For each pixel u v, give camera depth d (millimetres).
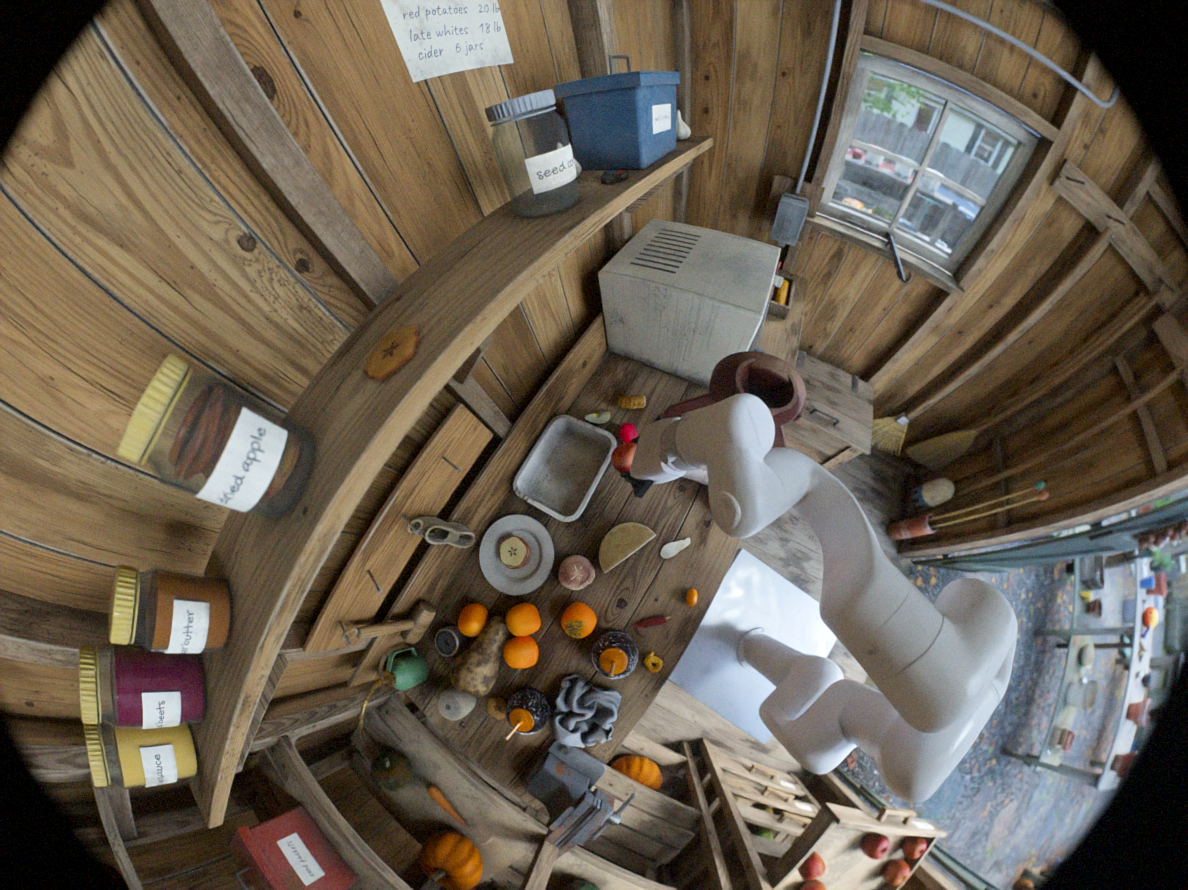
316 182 140
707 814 449
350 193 200
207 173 75
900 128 1078
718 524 273
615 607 531
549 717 444
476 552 635
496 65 211
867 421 899
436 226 311
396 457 433
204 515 177
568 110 255
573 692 438
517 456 642
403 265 303
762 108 475
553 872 240
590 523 621
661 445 378
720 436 264
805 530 1215
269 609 121
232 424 111
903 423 916
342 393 195
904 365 828
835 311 906
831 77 282
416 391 179
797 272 892
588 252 632
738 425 247
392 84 151
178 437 79
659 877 336
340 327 271
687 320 549
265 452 127
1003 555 446
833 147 429
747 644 558
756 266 504
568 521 574
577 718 408
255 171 105
